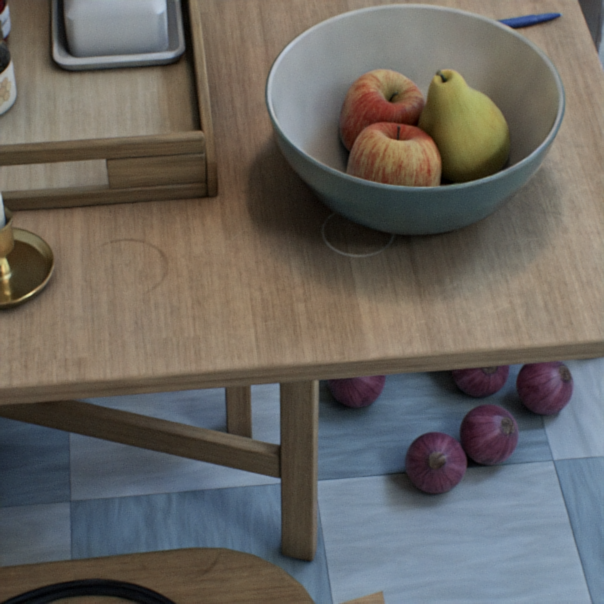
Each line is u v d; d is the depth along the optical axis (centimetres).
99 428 206.4
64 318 137.1
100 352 134.6
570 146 152.1
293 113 146.2
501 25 147.4
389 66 151.5
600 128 153.9
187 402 231.1
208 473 222.6
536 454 225.0
